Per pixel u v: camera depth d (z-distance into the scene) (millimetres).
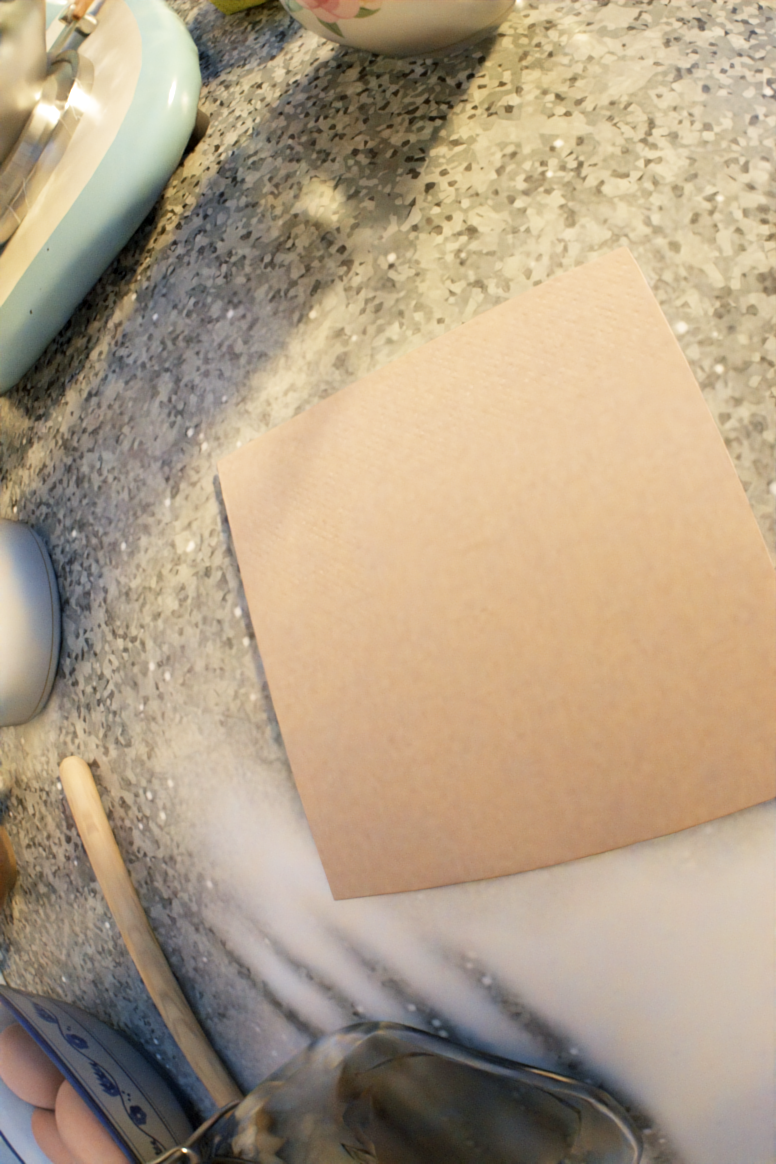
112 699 210
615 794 133
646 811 129
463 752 150
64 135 216
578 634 142
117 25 230
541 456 151
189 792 190
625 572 139
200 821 187
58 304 221
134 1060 167
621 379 145
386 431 171
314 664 172
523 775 143
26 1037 165
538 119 164
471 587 155
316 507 177
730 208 137
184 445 207
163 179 213
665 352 141
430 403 166
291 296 195
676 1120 108
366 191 188
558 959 133
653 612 135
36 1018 151
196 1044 164
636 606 137
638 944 125
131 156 201
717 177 139
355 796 161
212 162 225
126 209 209
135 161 201
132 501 216
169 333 219
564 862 136
